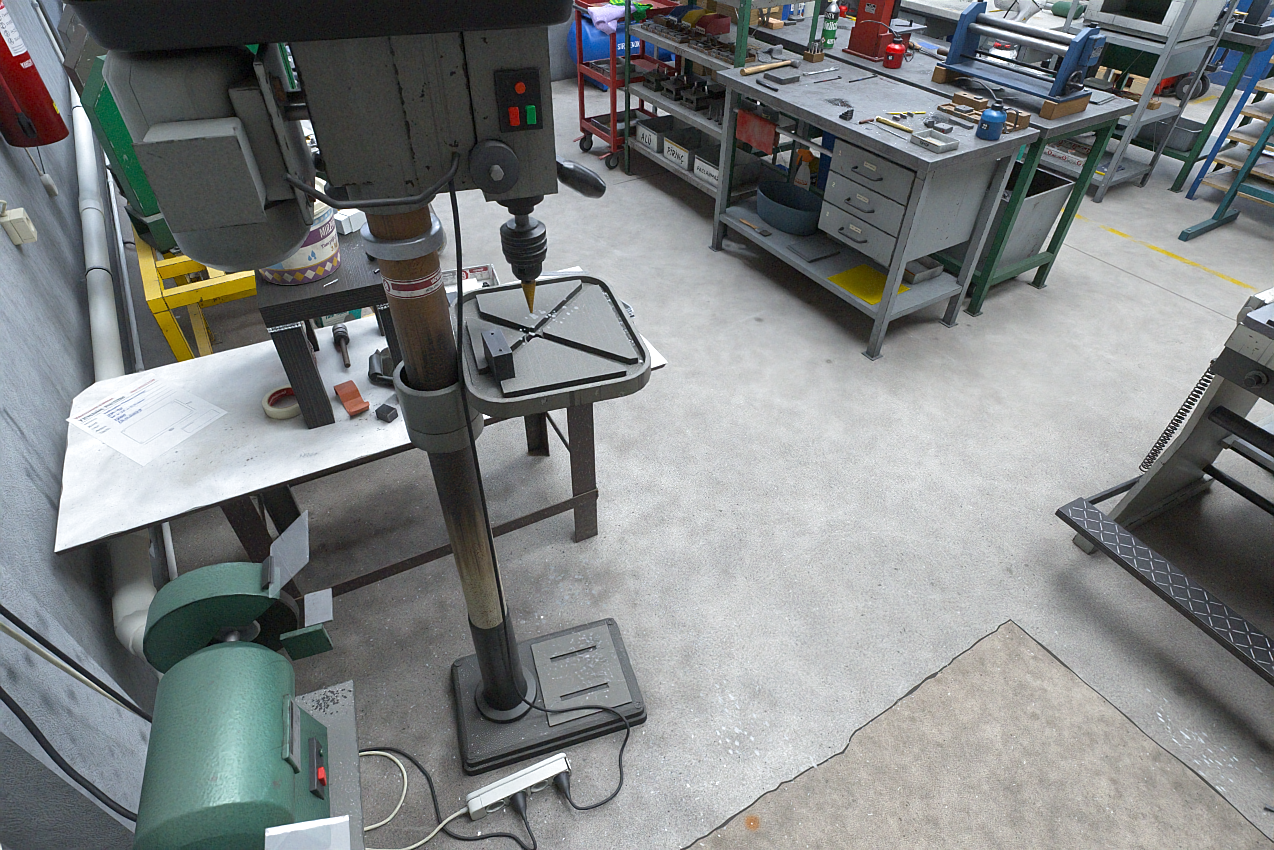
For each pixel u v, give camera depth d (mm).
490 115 825
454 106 808
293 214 833
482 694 1742
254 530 1597
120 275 3372
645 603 2036
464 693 1766
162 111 703
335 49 730
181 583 798
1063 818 1618
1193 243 3769
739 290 3345
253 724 713
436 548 1907
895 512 2310
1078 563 2164
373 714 1779
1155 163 4231
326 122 771
